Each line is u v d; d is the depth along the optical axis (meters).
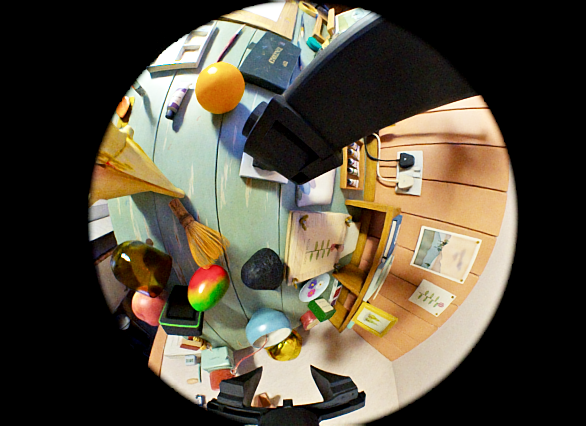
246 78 0.105
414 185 0.247
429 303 0.181
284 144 0.067
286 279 0.262
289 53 0.105
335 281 0.422
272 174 0.187
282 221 0.237
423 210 0.236
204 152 0.125
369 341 0.344
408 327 0.215
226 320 0.199
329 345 0.372
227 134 0.137
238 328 0.224
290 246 0.228
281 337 0.233
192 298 0.094
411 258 0.267
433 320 0.148
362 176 0.342
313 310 0.350
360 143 0.310
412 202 0.265
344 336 0.415
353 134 0.050
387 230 0.227
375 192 0.381
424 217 0.240
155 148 0.072
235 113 0.131
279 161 0.078
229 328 0.207
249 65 0.088
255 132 0.055
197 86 0.053
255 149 0.068
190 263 0.142
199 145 0.117
